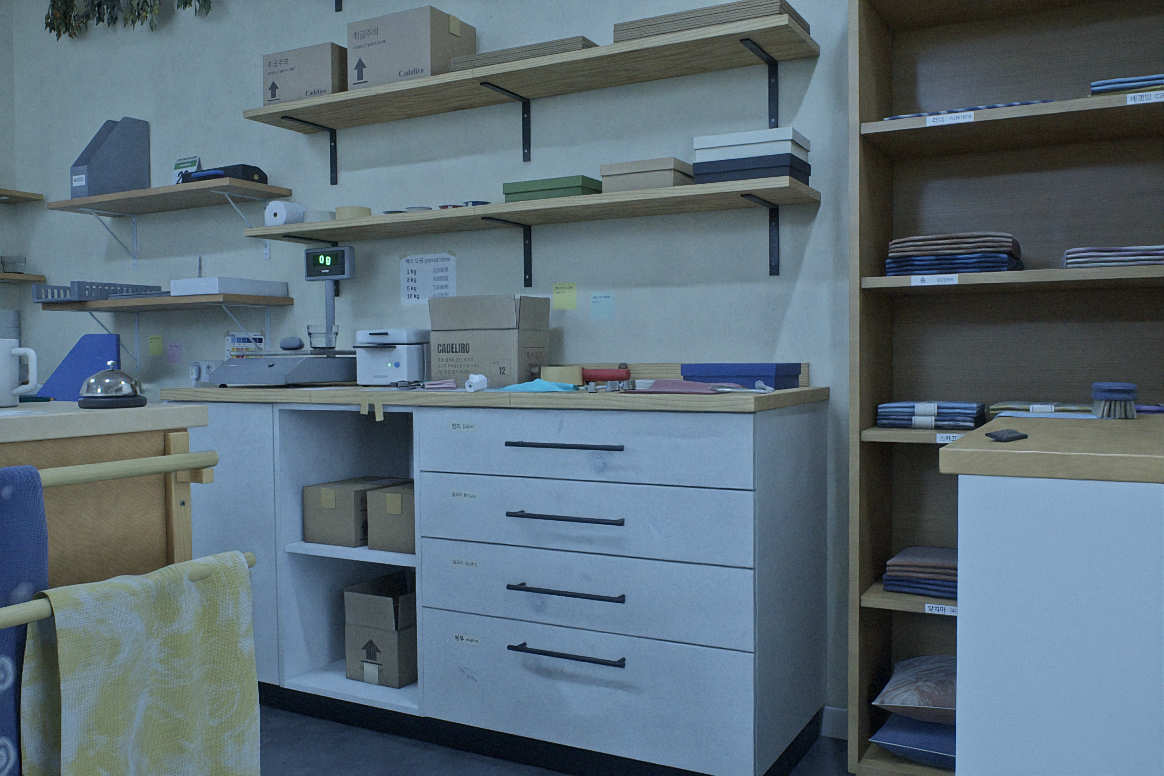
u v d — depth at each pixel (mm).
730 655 2024
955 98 2285
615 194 2432
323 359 2822
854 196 2067
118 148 3518
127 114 3691
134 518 1287
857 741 2103
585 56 2458
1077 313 2180
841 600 2475
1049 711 1031
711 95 2591
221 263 3478
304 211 3121
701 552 2046
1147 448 1044
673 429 2067
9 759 1055
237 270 3441
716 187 2307
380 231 2960
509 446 2214
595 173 2762
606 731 2168
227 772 1259
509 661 2283
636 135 2698
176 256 3588
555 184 2563
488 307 2593
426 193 3042
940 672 2127
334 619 2799
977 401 2286
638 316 2714
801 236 2491
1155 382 2112
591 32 2752
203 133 3500
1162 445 1075
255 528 2659
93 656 1083
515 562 2265
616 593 2144
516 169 2884
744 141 2319
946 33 2289
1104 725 1007
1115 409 1498
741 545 2004
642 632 2117
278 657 2641
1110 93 1907
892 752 2114
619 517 2134
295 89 2948
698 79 2607
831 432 2472
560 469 2200
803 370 2477
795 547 2243
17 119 4019
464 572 2335
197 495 2763
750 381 2301
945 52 2292
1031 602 1036
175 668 1193
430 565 2382
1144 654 987
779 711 2151
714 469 2027
